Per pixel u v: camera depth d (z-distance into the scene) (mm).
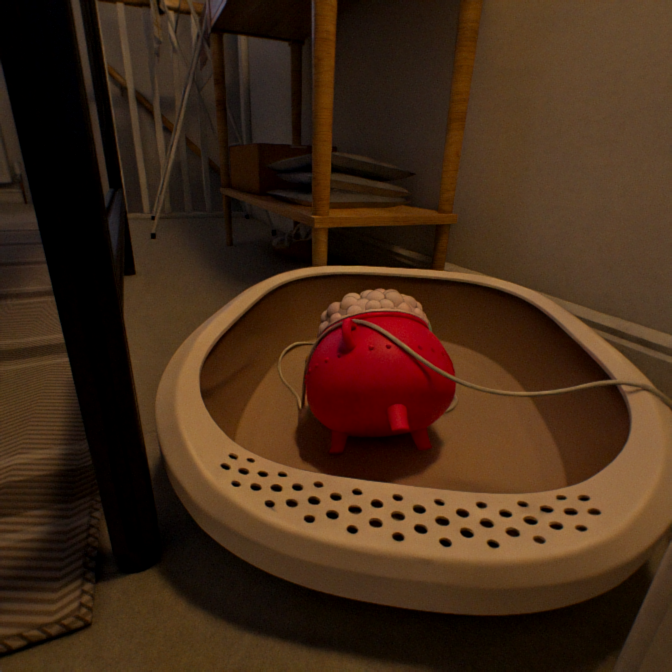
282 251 1392
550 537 243
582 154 599
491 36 719
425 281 679
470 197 812
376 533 251
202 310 855
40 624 264
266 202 950
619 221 563
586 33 572
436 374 371
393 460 421
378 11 1018
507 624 279
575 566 231
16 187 2722
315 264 738
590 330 442
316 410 402
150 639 264
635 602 296
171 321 791
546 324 518
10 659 251
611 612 288
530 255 701
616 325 575
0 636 257
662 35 493
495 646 266
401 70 963
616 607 292
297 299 650
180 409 309
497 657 260
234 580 303
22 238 1532
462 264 856
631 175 543
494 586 233
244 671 249
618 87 544
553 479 392
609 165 566
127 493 288
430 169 912
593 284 608
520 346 568
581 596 238
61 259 218
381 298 409
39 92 196
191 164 3069
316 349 417
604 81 559
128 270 1093
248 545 255
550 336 502
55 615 269
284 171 975
